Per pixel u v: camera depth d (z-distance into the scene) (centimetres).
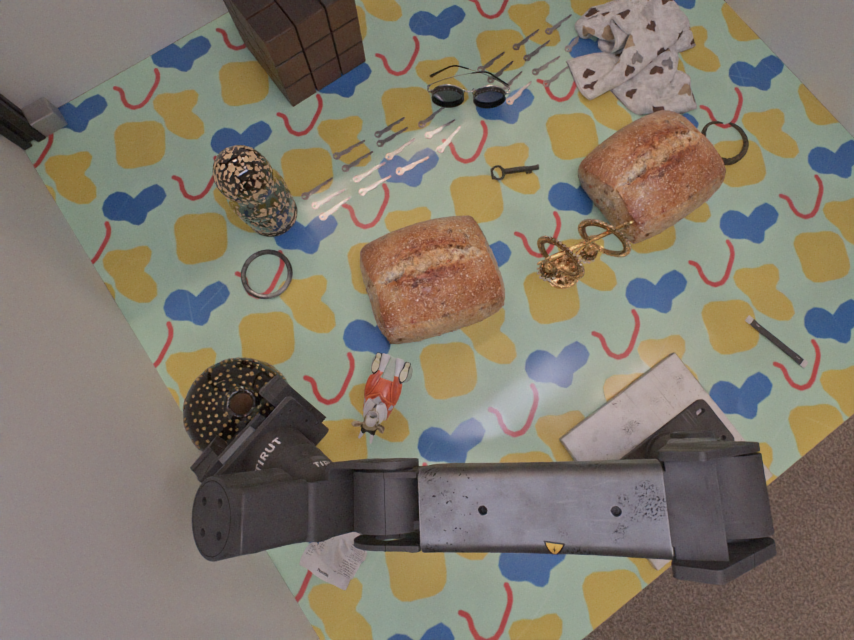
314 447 48.9
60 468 45.9
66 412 51.7
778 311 81.3
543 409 77.6
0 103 76.1
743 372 79.2
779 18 86.5
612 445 75.1
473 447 76.3
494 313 76.9
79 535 43.0
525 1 92.1
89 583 40.8
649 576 73.1
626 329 80.3
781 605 147.8
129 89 87.3
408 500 39.0
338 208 83.6
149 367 76.1
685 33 89.9
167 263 81.3
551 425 77.1
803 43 85.6
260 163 67.8
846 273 82.7
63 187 83.6
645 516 33.4
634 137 76.9
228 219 82.9
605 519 34.4
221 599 55.7
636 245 83.1
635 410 76.1
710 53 90.6
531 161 85.8
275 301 80.3
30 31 74.1
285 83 81.2
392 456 75.9
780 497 153.8
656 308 81.1
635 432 75.5
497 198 84.4
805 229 84.2
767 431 77.5
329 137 86.1
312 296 80.6
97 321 70.2
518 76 88.8
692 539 33.6
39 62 78.5
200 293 80.4
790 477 155.0
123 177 84.1
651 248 83.1
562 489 35.7
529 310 80.7
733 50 90.8
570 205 84.3
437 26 90.8
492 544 36.3
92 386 59.0
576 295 81.3
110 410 59.3
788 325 80.8
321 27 76.4
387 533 38.0
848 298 81.9
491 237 83.0
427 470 38.5
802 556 150.6
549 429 77.0
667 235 83.6
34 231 70.0
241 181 66.6
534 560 73.3
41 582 36.9
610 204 78.9
